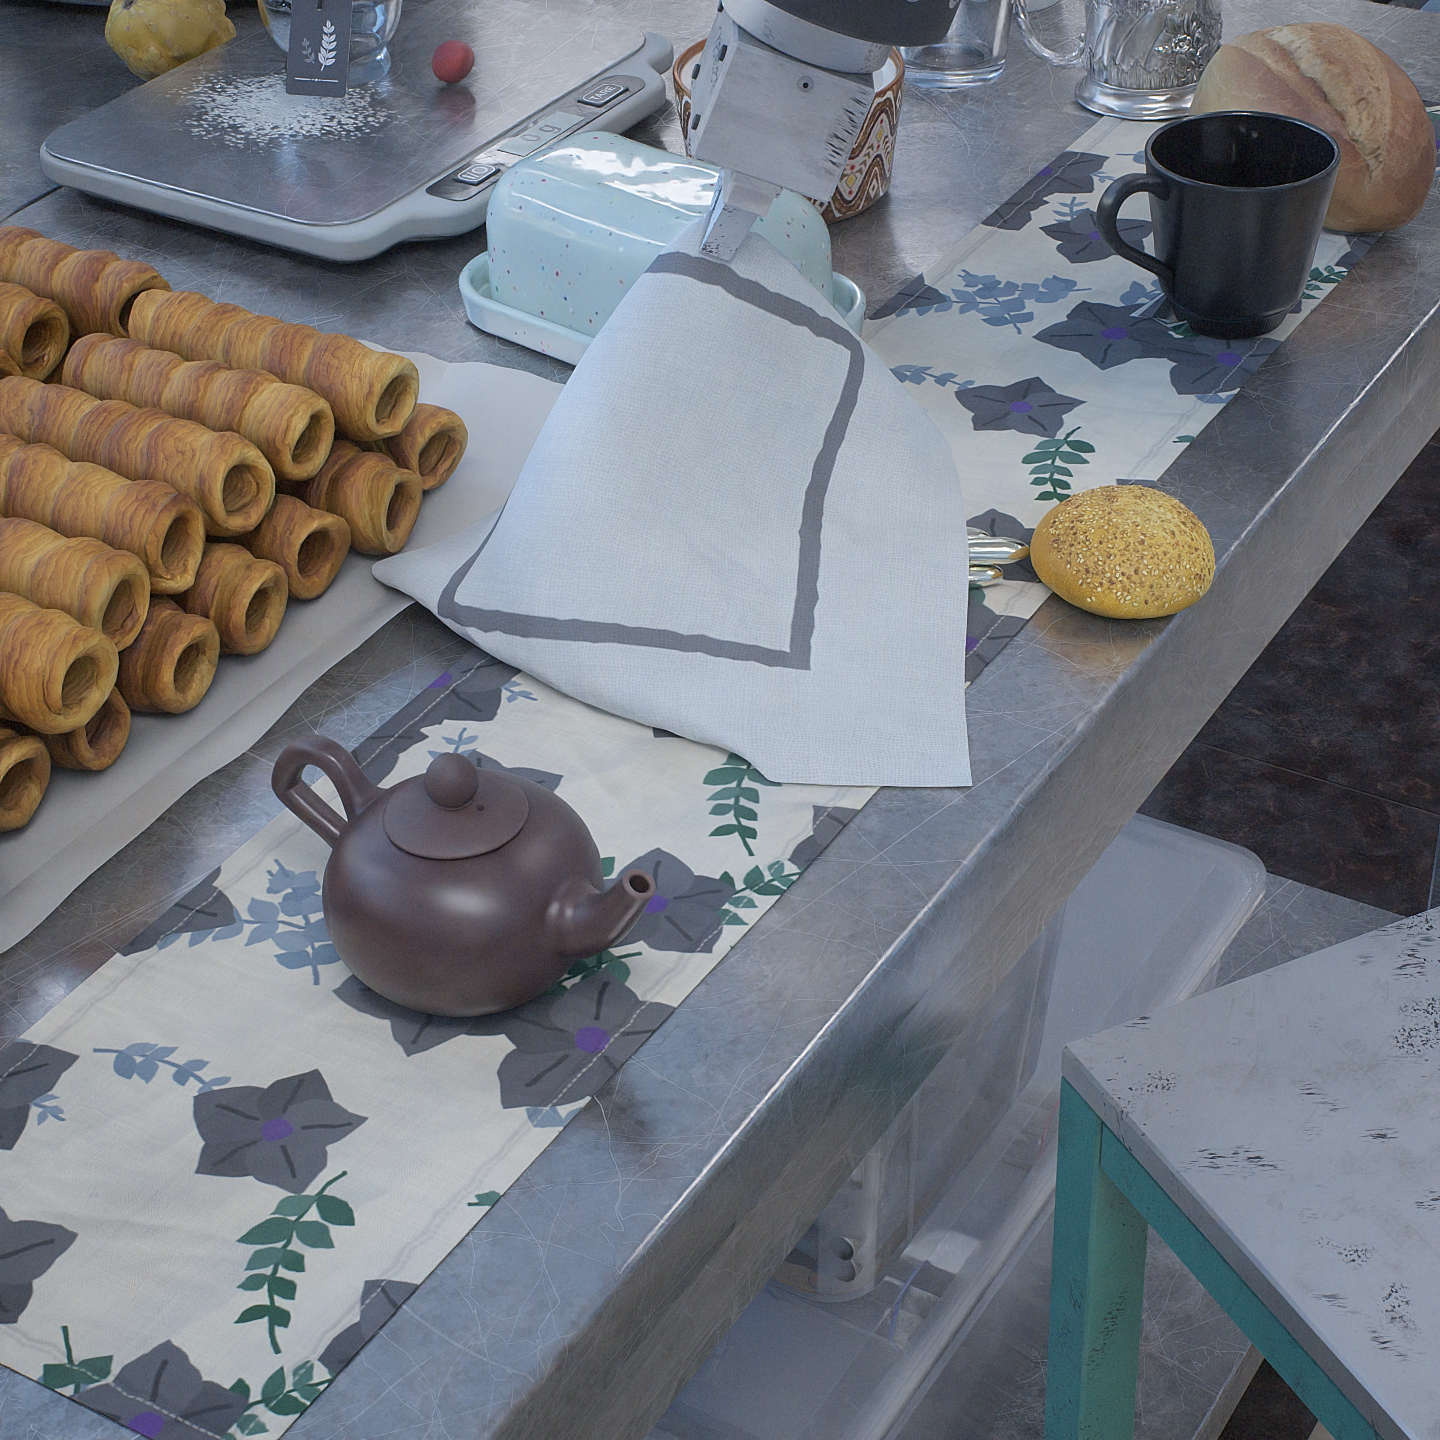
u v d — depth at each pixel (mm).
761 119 1032
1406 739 2498
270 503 1132
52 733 1015
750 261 1101
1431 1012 1119
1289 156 1326
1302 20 1645
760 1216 951
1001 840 1030
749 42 1020
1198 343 1323
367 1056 934
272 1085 924
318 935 987
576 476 1103
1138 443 1249
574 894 921
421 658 1129
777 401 1129
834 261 1409
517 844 921
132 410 1139
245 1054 937
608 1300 847
